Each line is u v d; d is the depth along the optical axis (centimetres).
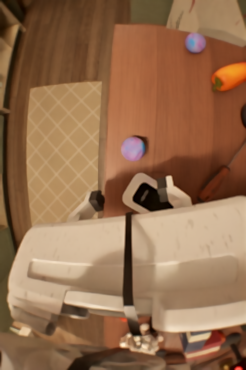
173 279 6.9
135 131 23.7
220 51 20.4
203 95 22.2
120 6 91.6
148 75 22.1
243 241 6.6
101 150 115.0
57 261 9.7
